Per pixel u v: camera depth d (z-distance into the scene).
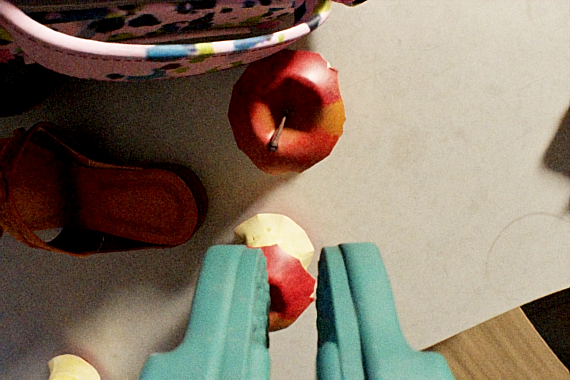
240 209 0.217
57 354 0.277
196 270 0.232
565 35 0.167
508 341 0.399
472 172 0.192
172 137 0.211
